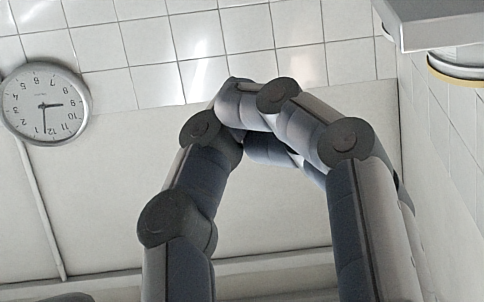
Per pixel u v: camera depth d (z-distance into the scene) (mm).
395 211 113
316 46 1658
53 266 1926
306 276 1963
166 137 1758
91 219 1861
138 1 1599
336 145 127
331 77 1694
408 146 1672
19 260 1914
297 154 156
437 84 1244
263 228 1888
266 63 1674
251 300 1974
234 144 168
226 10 1614
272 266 1905
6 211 1843
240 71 1681
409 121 1612
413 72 1468
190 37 1640
